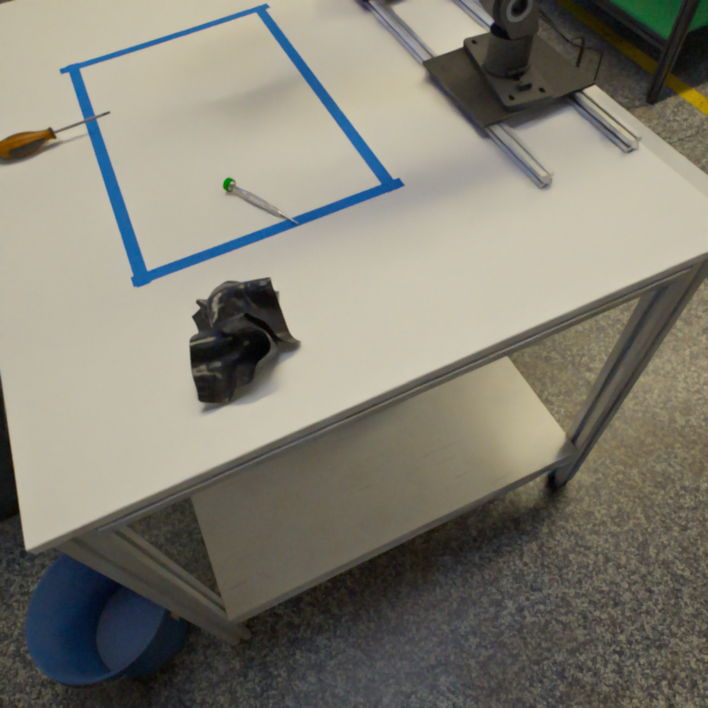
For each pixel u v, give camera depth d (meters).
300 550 1.215
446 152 0.880
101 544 0.690
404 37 1.020
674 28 2.010
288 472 1.309
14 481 1.419
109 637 1.377
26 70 1.092
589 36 2.482
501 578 1.376
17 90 1.060
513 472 1.266
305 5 1.135
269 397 0.681
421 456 1.303
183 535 1.495
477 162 0.863
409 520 1.229
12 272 0.822
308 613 1.371
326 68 1.021
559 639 1.301
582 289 0.725
